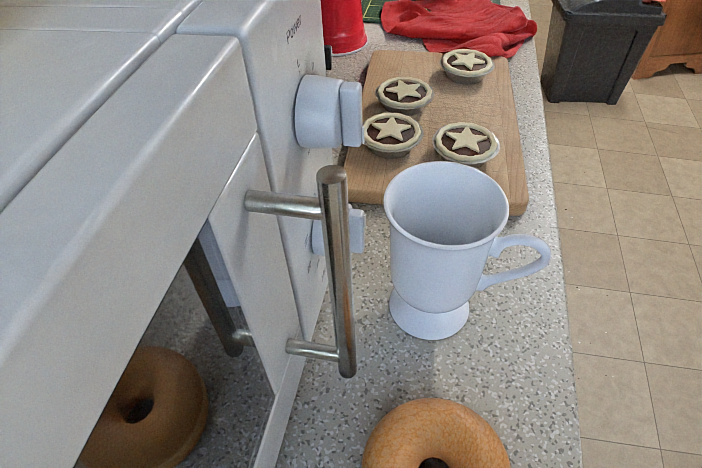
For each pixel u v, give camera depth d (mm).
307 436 331
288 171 252
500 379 355
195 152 152
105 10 189
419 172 335
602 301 1460
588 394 1263
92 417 117
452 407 303
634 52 1966
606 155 1935
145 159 127
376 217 472
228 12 186
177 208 146
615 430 1194
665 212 1708
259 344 242
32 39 175
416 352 372
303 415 341
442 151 479
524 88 624
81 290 108
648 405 1233
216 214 174
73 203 114
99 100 148
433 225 375
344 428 334
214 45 167
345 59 689
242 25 178
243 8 188
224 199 179
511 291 408
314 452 324
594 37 1945
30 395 95
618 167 1882
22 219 111
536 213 469
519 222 462
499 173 484
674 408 1224
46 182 120
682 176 1837
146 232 131
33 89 149
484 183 326
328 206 186
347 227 199
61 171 122
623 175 1849
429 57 650
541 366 360
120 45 167
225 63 164
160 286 142
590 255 1585
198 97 149
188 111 144
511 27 688
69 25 181
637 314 1424
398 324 388
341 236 200
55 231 108
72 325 106
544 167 515
